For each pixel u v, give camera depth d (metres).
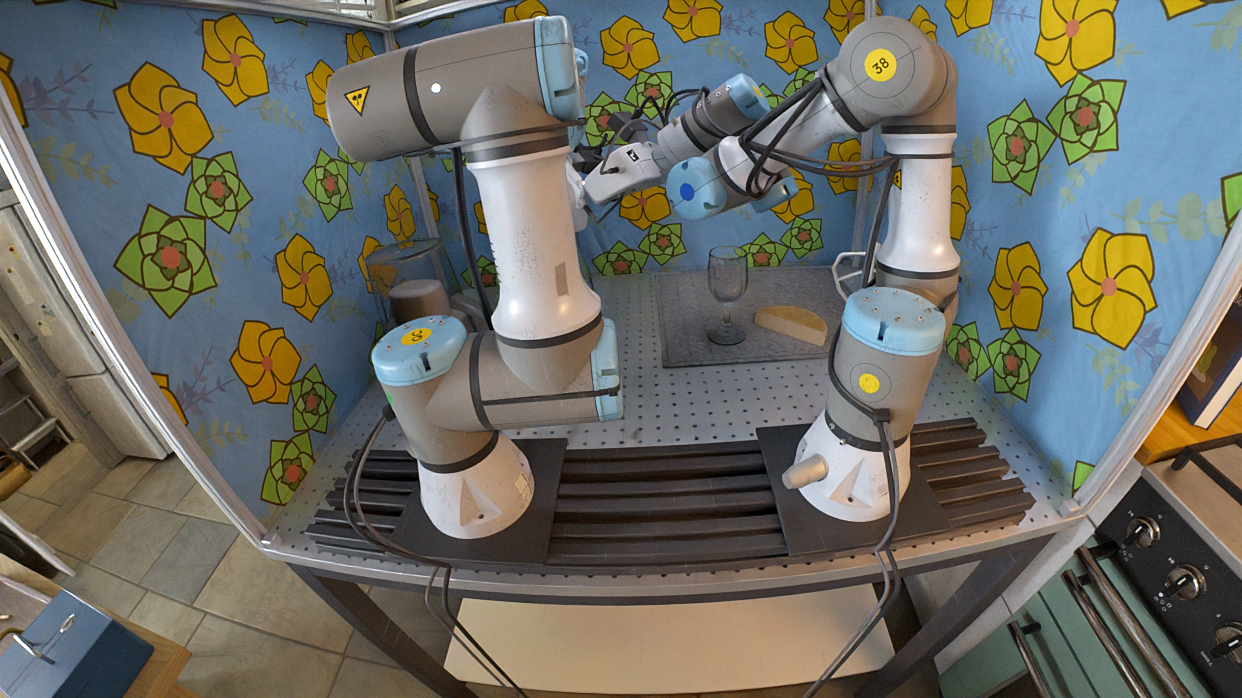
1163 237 0.250
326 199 0.647
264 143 0.493
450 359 0.350
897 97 0.245
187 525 1.507
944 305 0.363
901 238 0.370
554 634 0.937
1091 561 0.372
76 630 0.328
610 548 0.408
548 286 0.313
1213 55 0.167
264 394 0.512
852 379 0.342
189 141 0.368
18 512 1.515
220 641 1.058
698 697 0.952
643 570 0.413
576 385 0.344
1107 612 0.371
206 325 0.417
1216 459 0.312
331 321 0.670
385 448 0.622
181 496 1.669
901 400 0.322
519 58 0.226
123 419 1.699
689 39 0.776
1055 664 0.441
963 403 0.557
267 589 1.259
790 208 0.965
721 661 0.838
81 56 0.224
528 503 0.455
